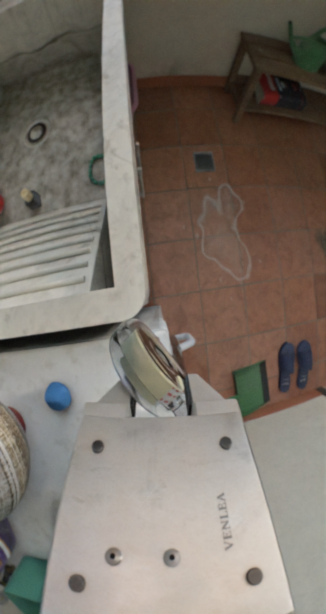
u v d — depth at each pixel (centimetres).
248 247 114.1
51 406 24.8
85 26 33.7
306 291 117.2
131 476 7.8
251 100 100.1
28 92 43.6
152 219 110.4
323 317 118.8
